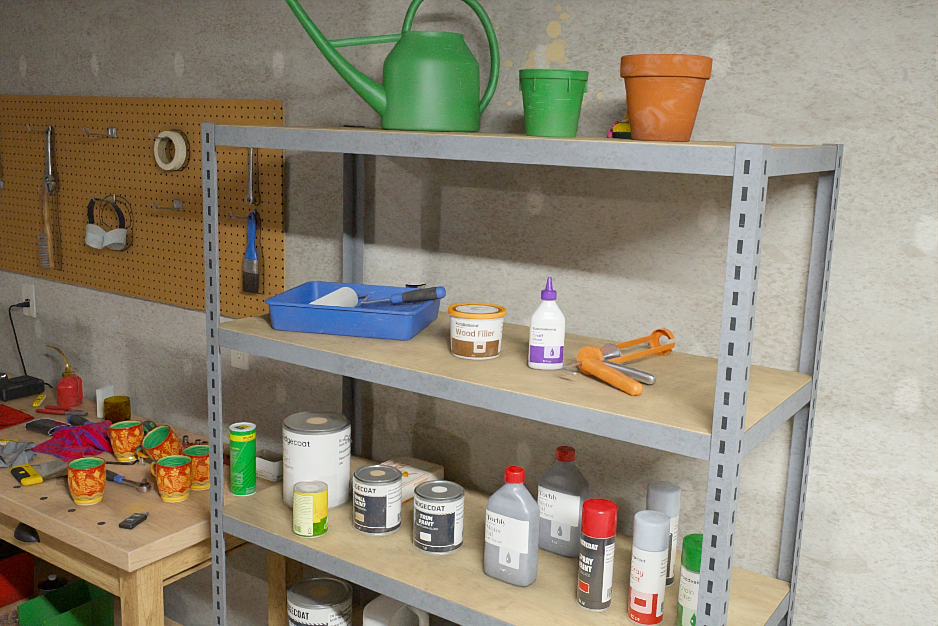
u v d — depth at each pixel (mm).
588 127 2010
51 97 3059
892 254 1703
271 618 2633
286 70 2484
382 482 2000
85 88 2987
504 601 1757
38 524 2283
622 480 2087
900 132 1667
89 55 2951
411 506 2175
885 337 1731
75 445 2655
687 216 1913
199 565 2401
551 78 1670
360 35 2326
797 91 1756
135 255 2928
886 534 1780
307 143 1793
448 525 1926
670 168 1388
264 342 1942
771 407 1562
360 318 1953
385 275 2392
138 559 2107
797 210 1788
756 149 1311
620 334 2038
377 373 1776
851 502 1809
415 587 1803
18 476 2451
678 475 2008
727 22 1811
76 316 3197
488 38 2007
